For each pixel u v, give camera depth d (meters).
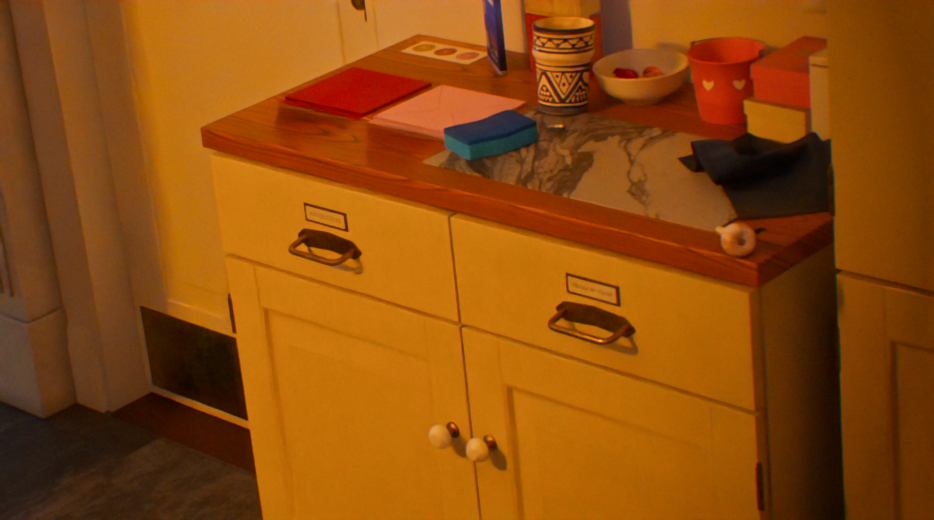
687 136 2.751
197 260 4.059
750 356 2.440
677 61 2.910
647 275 2.510
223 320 4.062
